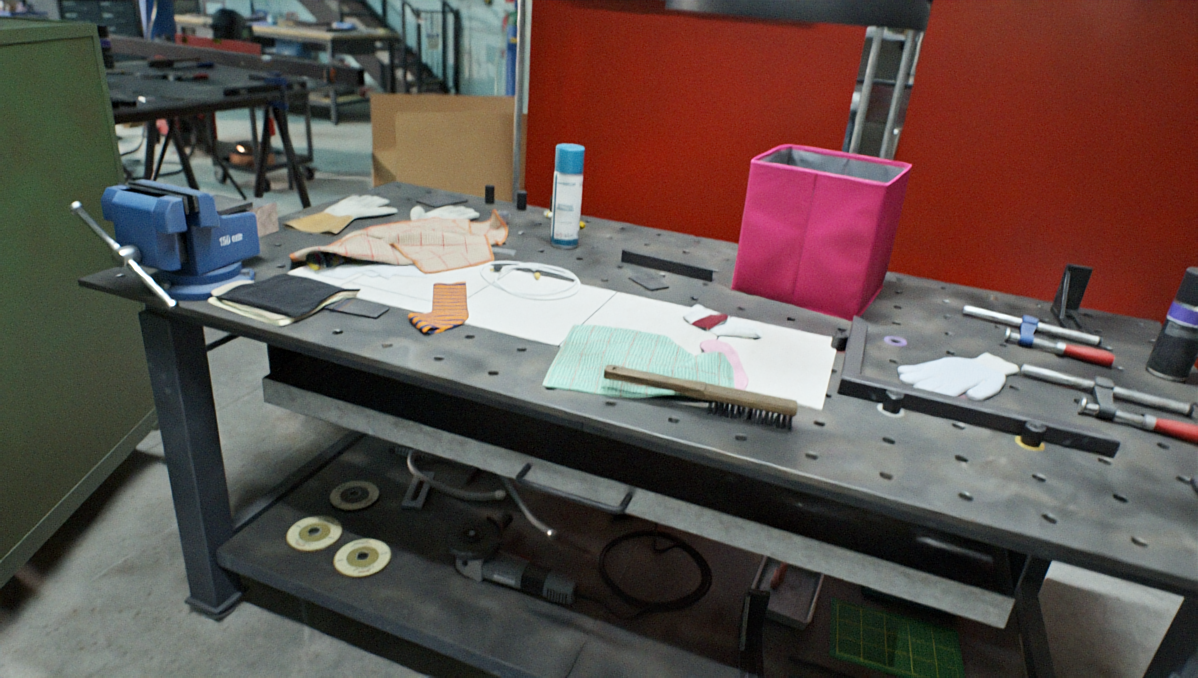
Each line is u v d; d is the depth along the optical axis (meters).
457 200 2.105
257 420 2.584
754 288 1.612
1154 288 2.448
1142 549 0.921
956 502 0.980
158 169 3.151
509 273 1.616
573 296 1.524
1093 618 2.028
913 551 1.200
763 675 1.497
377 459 2.079
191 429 1.573
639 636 1.579
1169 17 2.187
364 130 7.455
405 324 1.345
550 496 1.989
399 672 1.697
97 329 1.905
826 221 1.489
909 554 1.192
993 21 2.345
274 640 1.751
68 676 1.623
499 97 3.868
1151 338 1.576
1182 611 1.019
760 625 1.600
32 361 1.674
